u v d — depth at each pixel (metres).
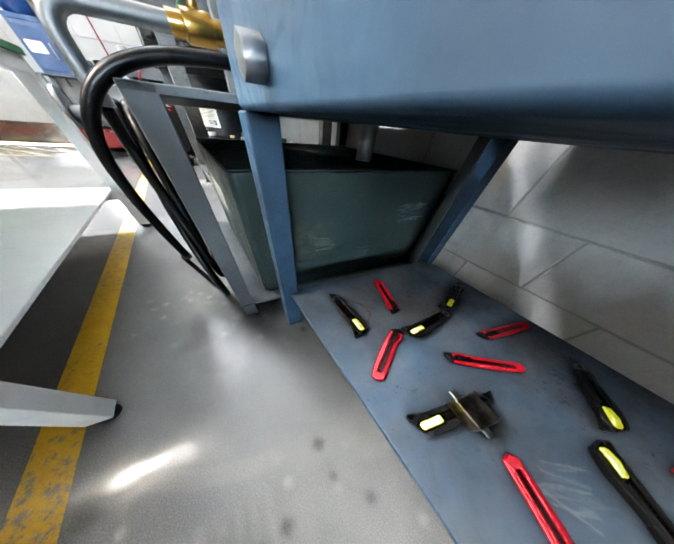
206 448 0.407
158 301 0.705
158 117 0.262
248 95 0.193
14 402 0.284
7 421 0.293
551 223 0.513
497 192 0.584
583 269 0.497
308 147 0.820
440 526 0.350
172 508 0.342
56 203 0.780
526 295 0.621
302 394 0.501
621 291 0.459
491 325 0.497
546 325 0.606
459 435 0.308
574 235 0.488
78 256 0.872
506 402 0.353
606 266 0.464
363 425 0.459
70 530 0.317
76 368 0.508
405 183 0.570
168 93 0.250
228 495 0.359
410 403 0.339
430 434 0.296
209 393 0.487
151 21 0.245
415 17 0.058
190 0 0.246
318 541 0.327
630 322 0.465
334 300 0.508
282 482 0.377
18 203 0.753
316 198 0.494
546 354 0.441
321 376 0.541
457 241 0.741
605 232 0.446
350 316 0.474
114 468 0.374
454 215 0.566
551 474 0.280
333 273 0.774
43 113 2.600
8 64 0.566
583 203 0.457
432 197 0.662
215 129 1.792
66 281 0.747
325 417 0.466
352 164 0.542
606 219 0.439
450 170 0.604
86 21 2.204
